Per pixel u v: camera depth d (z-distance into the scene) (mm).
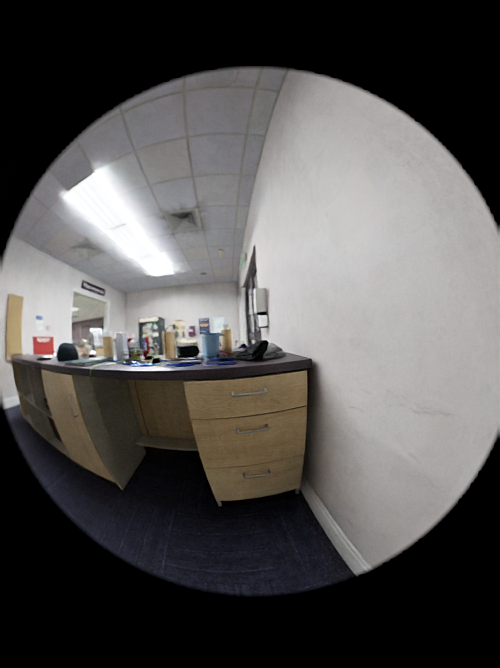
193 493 585
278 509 485
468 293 71
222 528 344
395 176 121
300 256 664
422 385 170
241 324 5073
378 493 172
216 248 3086
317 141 269
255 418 548
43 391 390
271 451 553
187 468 821
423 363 174
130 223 1597
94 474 355
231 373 545
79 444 348
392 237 209
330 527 249
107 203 964
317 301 572
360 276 337
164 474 699
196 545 194
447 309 120
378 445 248
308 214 522
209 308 5206
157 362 674
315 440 578
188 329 4934
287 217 730
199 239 2640
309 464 602
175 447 862
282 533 308
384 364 278
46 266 919
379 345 296
